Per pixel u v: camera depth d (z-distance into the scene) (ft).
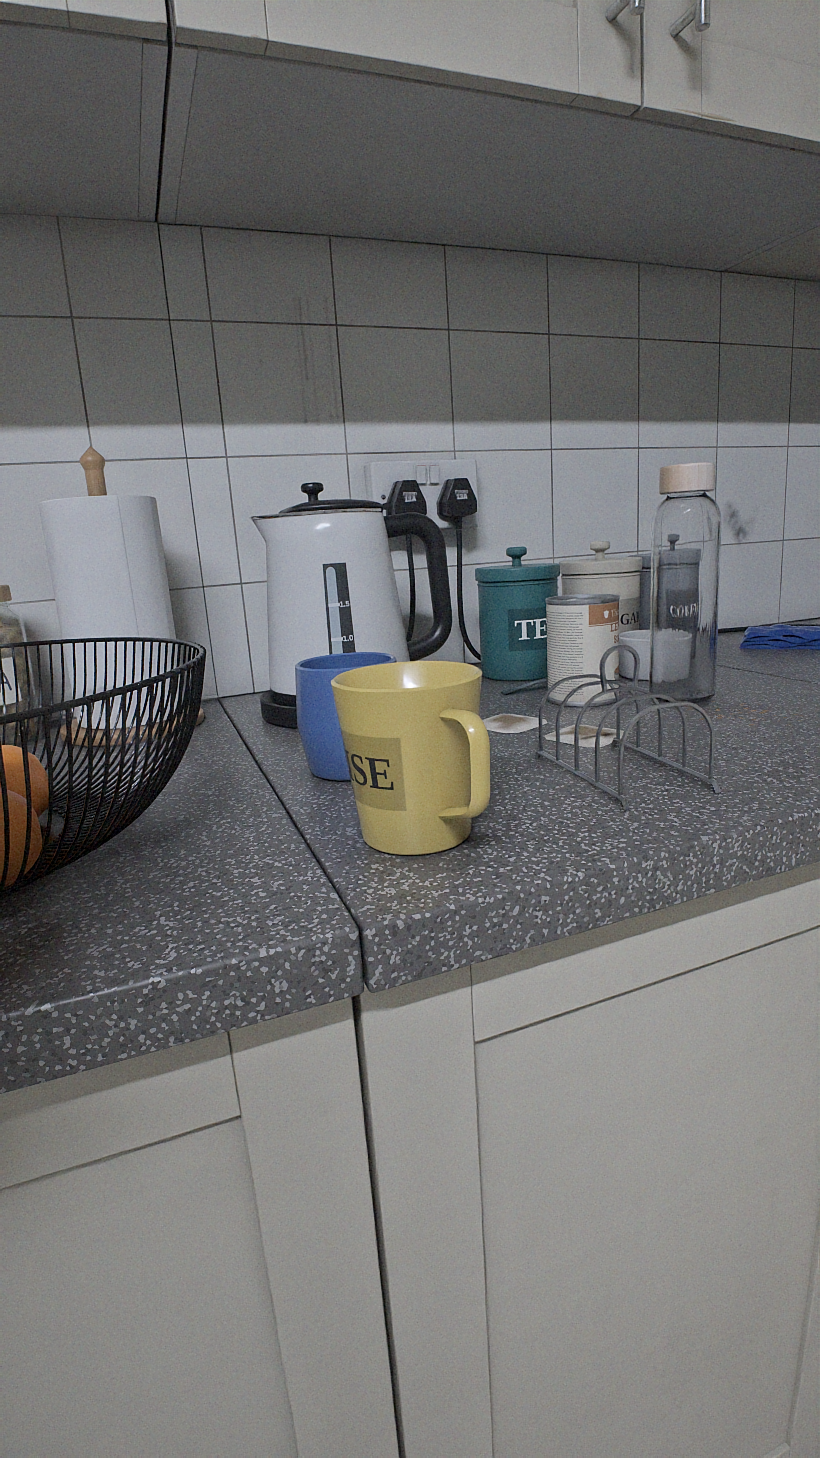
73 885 1.310
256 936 1.096
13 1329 1.143
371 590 2.321
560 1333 1.635
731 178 2.445
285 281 2.697
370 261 2.792
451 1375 1.504
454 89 1.866
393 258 2.821
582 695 2.370
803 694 2.347
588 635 2.317
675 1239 1.714
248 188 2.316
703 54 2.027
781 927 1.577
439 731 1.259
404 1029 1.265
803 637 3.139
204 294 2.608
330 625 2.284
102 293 2.489
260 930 1.112
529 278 3.038
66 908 1.223
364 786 1.326
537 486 3.256
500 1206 1.473
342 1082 1.249
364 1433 1.458
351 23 1.688
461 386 3.031
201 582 2.816
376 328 2.855
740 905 1.513
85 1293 1.177
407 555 2.936
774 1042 1.687
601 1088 1.505
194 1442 1.327
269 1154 1.226
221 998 1.044
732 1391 1.973
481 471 3.143
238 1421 1.354
